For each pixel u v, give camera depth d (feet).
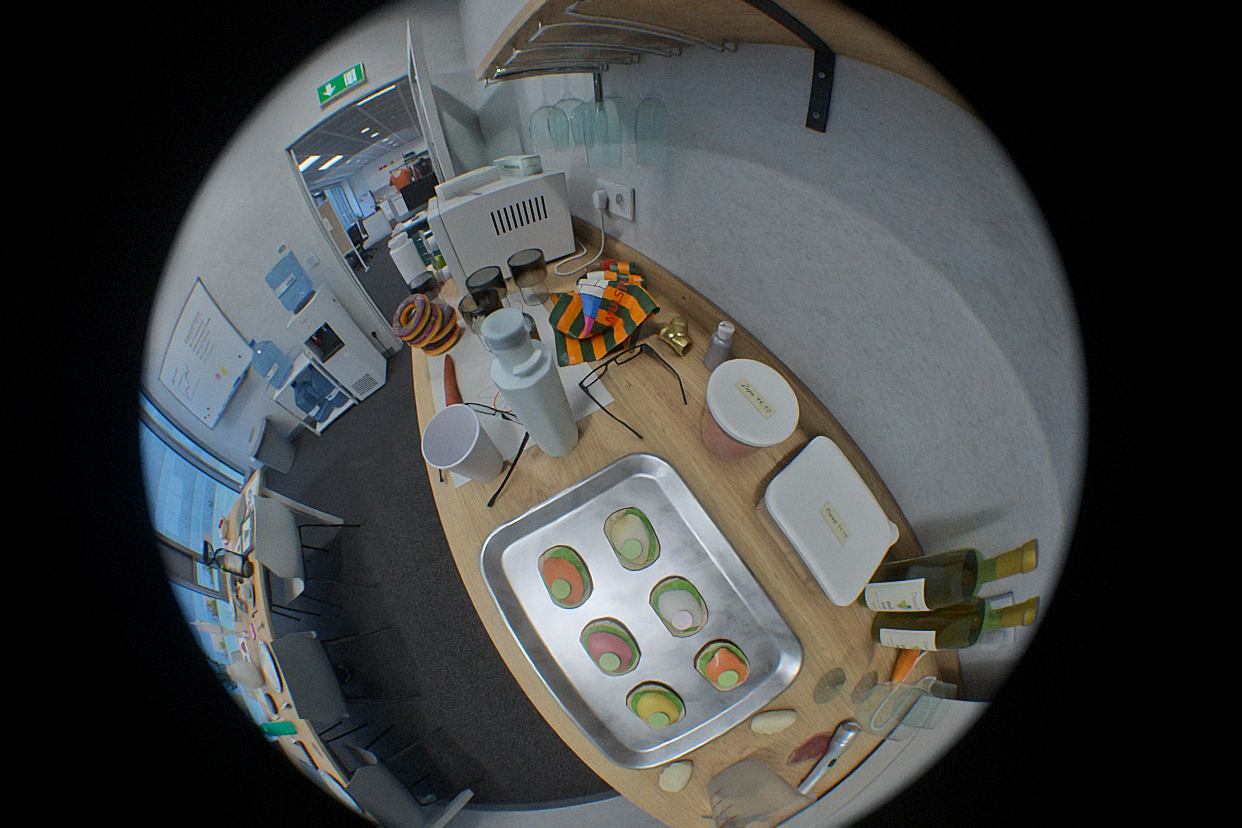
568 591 0.907
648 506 1.148
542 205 1.712
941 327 0.434
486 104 2.233
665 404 1.417
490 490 1.220
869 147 0.295
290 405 4.377
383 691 1.986
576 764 1.733
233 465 2.826
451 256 1.640
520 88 1.418
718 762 0.453
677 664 0.787
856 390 0.933
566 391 1.484
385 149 12.230
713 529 1.025
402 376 5.713
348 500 4.045
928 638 0.299
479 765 1.454
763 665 0.727
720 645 0.787
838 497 0.862
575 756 1.842
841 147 0.386
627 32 0.290
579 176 1.891
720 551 0.998
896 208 0.374
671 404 1.416
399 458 4.556
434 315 1.474
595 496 1.178
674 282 1.691
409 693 2.135
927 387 0.575
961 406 0.432
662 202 1.374
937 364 0.501
